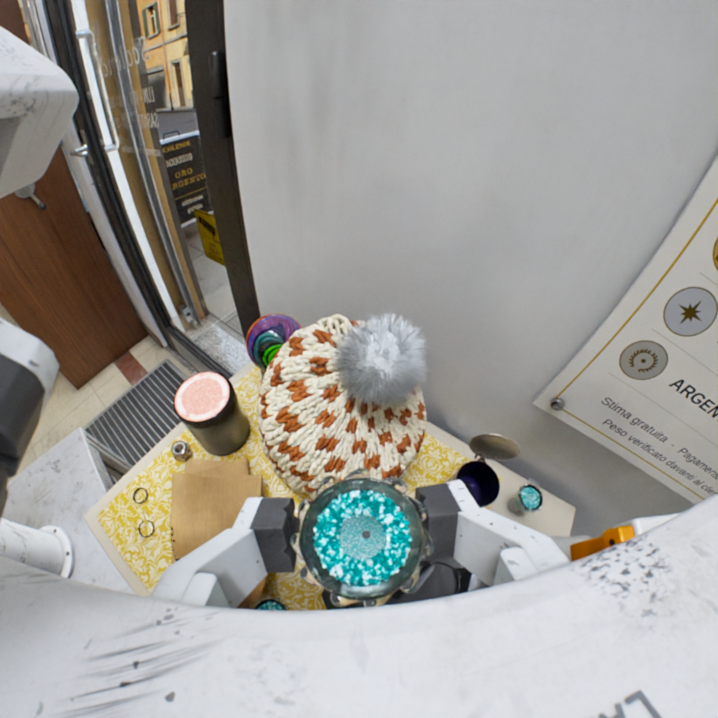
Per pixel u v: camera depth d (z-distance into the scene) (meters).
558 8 0.095
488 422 0.378
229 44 0.216
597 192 0.159
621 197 0.150
